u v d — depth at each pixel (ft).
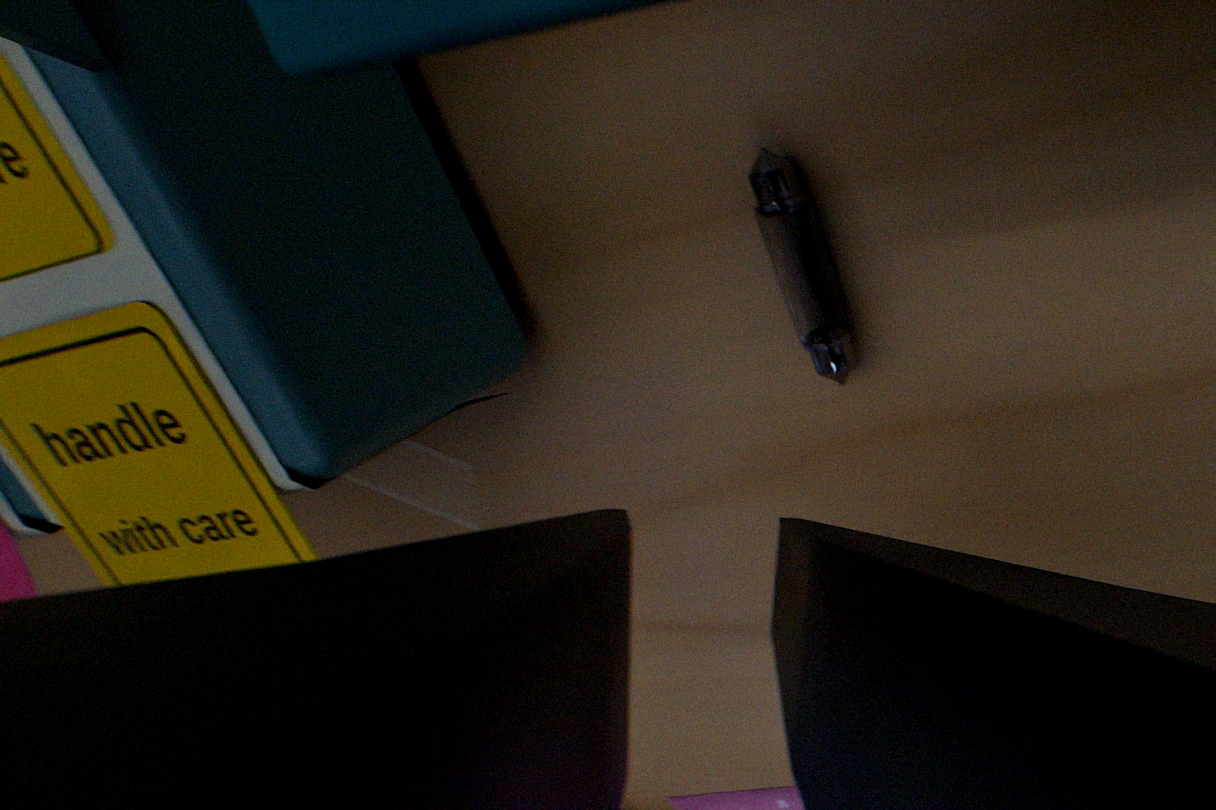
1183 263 0.536
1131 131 0.511
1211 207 0.519
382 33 0.197
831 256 0.578
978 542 0.648
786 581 0.289
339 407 0.518
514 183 0.600
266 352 0.493
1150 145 0.512
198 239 0.470
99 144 0.446
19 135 0.451
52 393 0.520
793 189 0.546
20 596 0.608
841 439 0.634
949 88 0.520
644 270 0.608
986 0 0.497
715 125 0.556
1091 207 0.533
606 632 0.214
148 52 0.452
